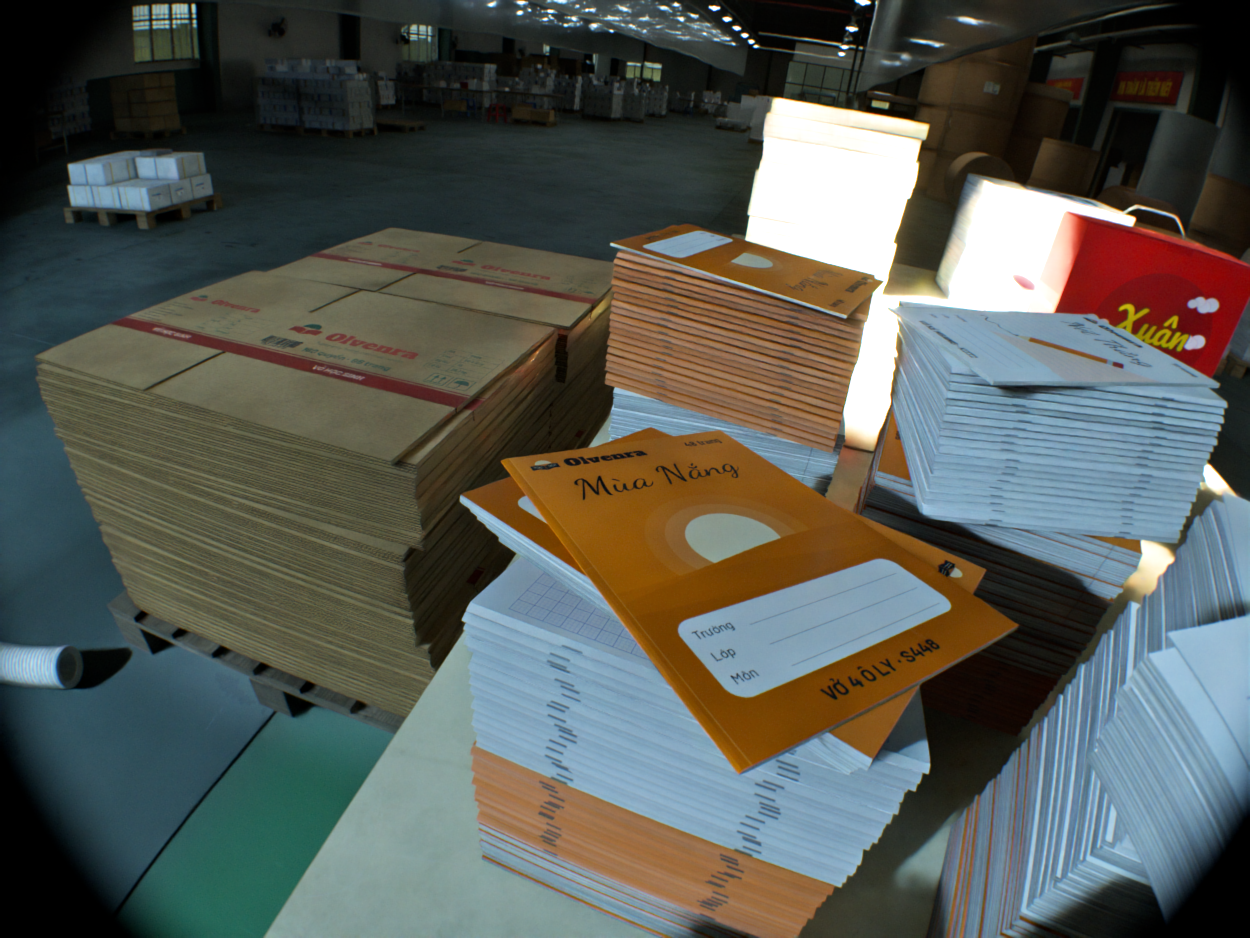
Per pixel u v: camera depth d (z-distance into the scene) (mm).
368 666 1176
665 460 400
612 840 389
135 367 1026
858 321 532
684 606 266
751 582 288
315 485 957
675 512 340
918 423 531
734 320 568
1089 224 923
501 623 317
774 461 640
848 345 540
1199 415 442
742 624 260
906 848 521
